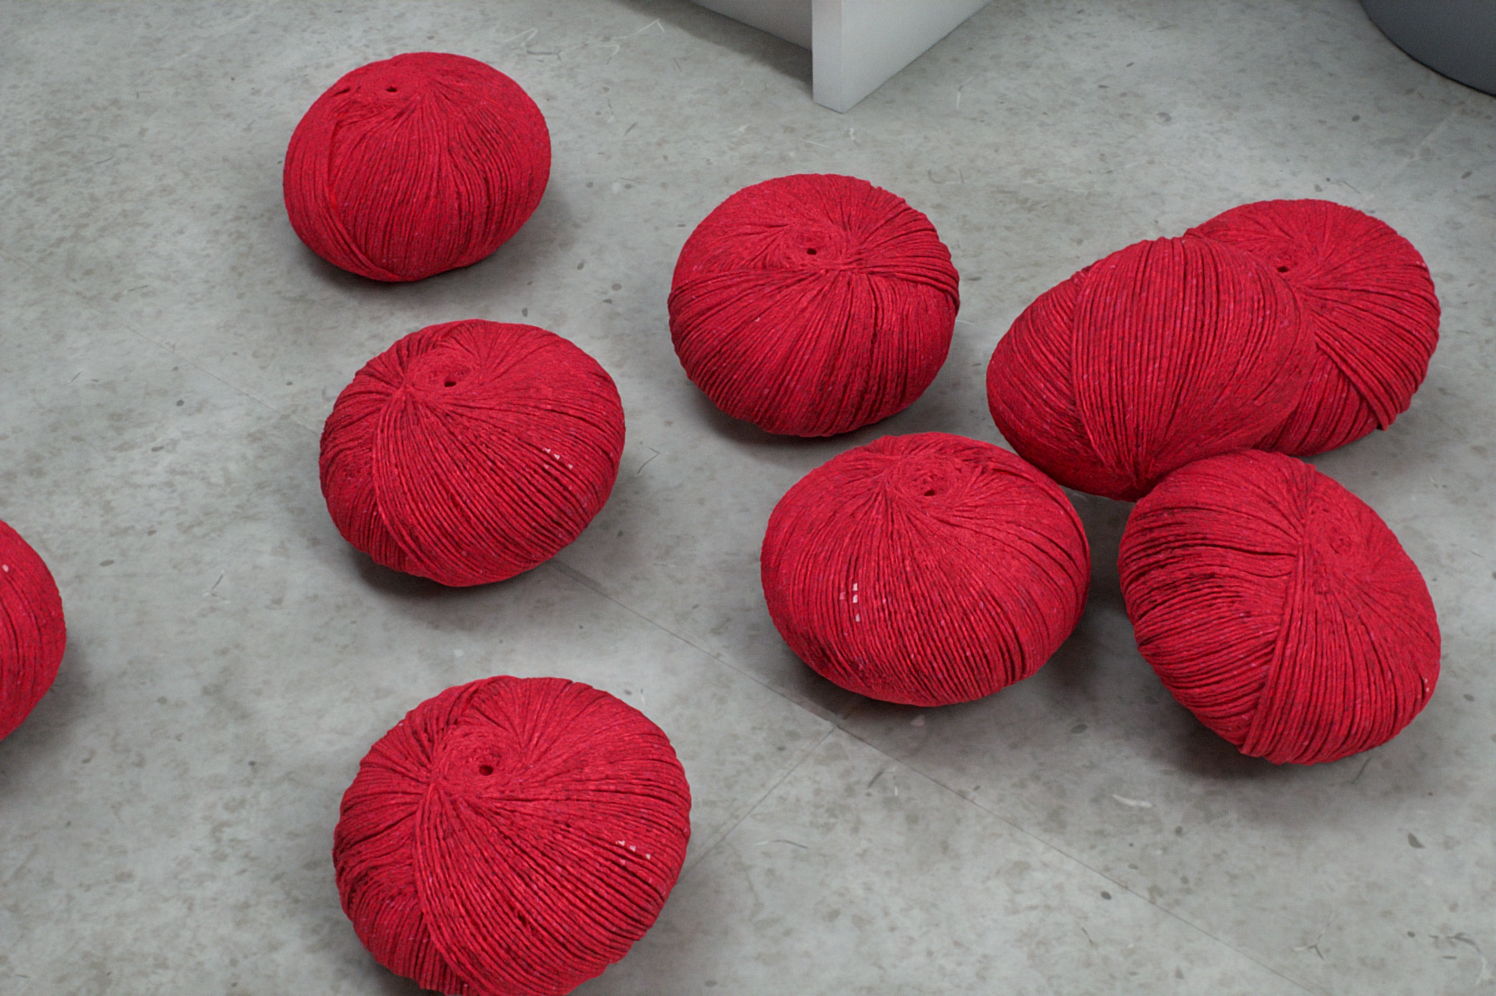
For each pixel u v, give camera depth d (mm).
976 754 803
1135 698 819
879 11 1050
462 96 965
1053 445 797
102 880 776
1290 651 739
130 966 752
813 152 1043
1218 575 748
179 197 1031
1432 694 777
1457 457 898
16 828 791
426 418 825
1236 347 773
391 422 826
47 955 755
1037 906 759
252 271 994
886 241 889
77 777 806
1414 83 1067
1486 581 853
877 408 890
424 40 1111
